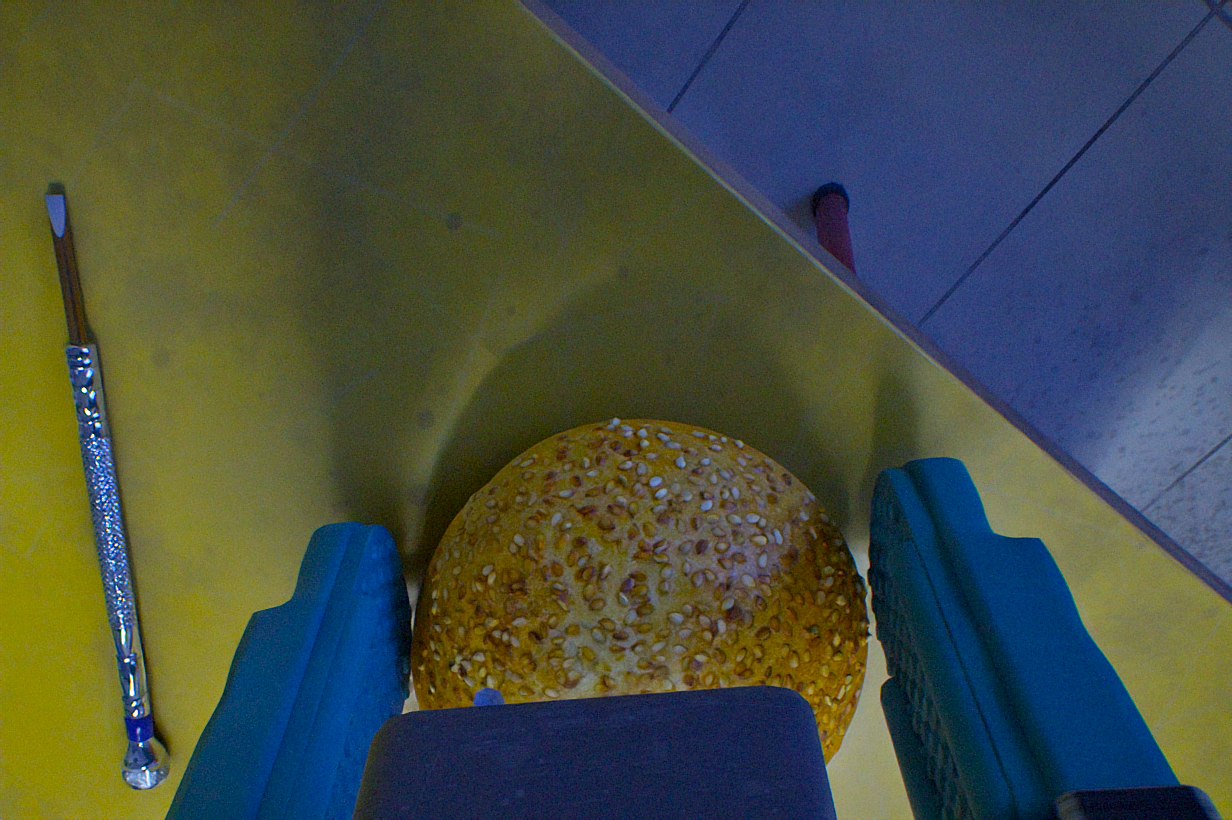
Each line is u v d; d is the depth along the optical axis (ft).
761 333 0.544
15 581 0.654
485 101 0.504
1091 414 2.922
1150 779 0.344
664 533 0.499
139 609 0.656
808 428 0.565
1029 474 0.567
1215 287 2.749
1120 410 2.911
